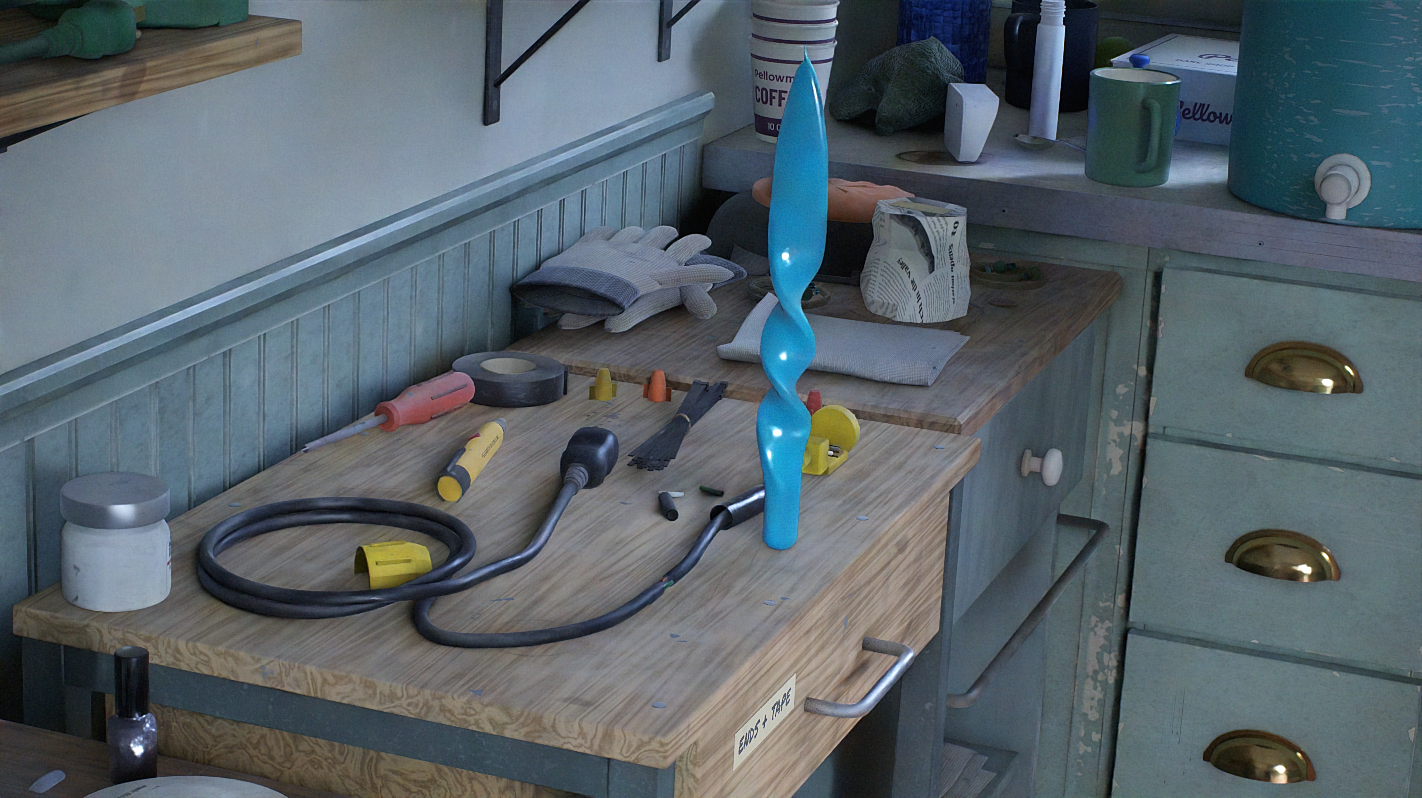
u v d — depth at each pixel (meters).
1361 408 2.426
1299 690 2.512
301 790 1.440
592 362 2.066
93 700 1.710
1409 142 2.335
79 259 1.627
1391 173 2.342
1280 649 2.529
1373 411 2.423
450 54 2.051
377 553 1.587
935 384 2.053
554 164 2.221
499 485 1.777
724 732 1.502
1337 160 2.345
